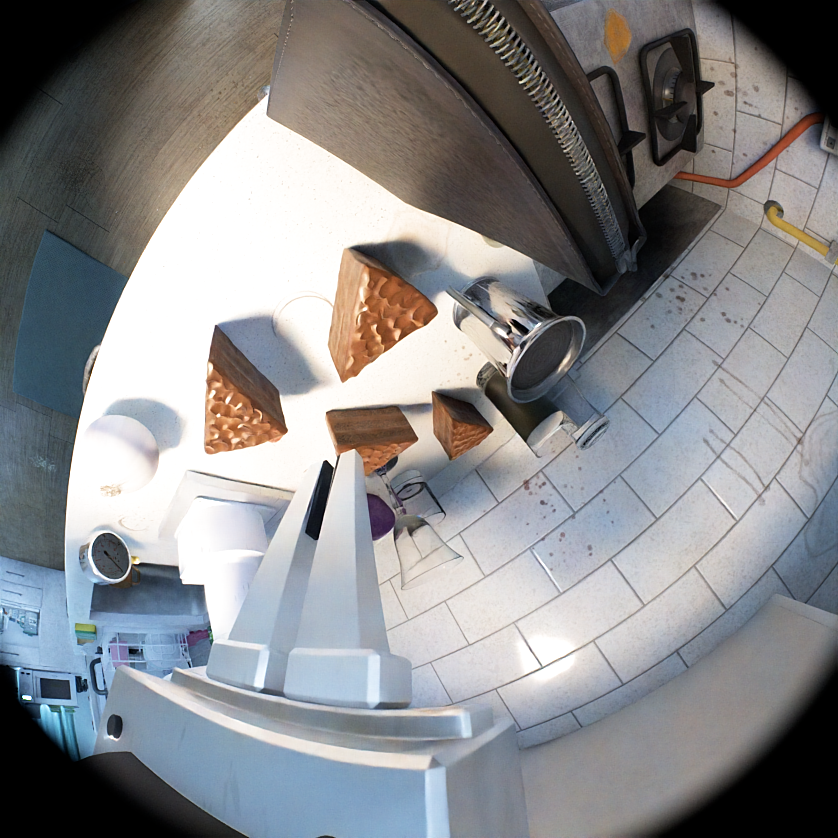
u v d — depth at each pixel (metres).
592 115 0.055
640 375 0.461
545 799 0.154
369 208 0.222
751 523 0.271
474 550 0.518
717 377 0.373
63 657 0.764
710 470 0.340
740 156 0.285
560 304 0.600
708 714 0.133
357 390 0.360
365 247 0.245
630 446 0.434
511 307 0.275
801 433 0.252
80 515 0.250
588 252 0.092
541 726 0.309
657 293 0.482
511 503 0.516
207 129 0.535
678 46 0.156
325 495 0.100
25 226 0.350
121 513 0.290
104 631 0.456
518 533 0.487
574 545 0.427
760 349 0.330
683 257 0.464
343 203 0.210
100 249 0.569
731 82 0.178
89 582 0.334
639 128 0.277
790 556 0.209
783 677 0.089
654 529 0.364
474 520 0.541
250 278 0.216
